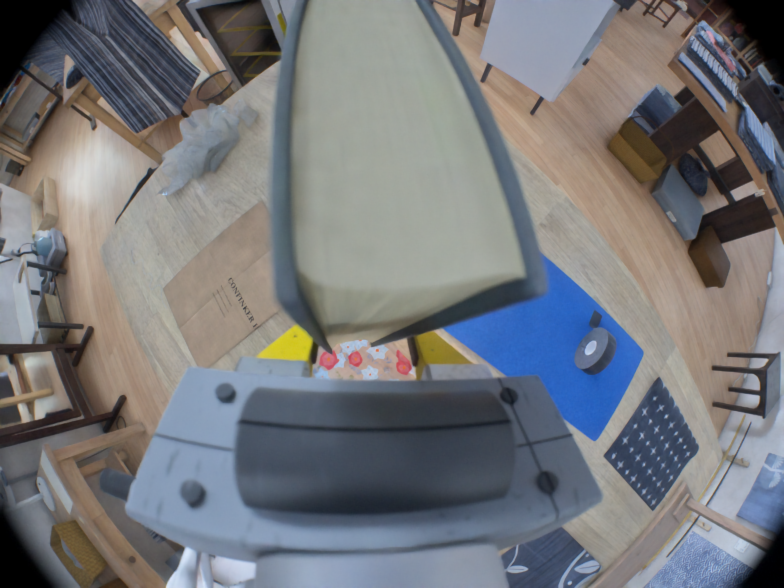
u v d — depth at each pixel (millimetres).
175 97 687
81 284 1311
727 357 1228
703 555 232
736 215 936
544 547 423
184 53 1200
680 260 1298
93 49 301
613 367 461
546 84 1113
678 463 431
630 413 455
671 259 1299
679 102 1185
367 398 63
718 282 1142
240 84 1136
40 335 1044
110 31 283
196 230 497
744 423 993
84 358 1259
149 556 831
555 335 469
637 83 1450
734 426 1074
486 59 1213
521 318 472
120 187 1375
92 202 1374
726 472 887
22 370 656
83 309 1293
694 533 301
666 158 1211
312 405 57
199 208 501
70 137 1482
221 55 902
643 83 1454
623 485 438
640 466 436
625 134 1331
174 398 63
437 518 50
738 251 1307
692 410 449
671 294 1278
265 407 54
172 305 478
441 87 51
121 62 402
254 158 510
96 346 1268
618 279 482
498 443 55
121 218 505
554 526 60
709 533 712
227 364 471
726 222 1040
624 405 457
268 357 101
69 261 1331
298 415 54
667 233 1315
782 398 736
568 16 684
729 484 823
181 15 697
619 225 1317
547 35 844
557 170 1347
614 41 1511
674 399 454
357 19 53
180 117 1418
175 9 642
